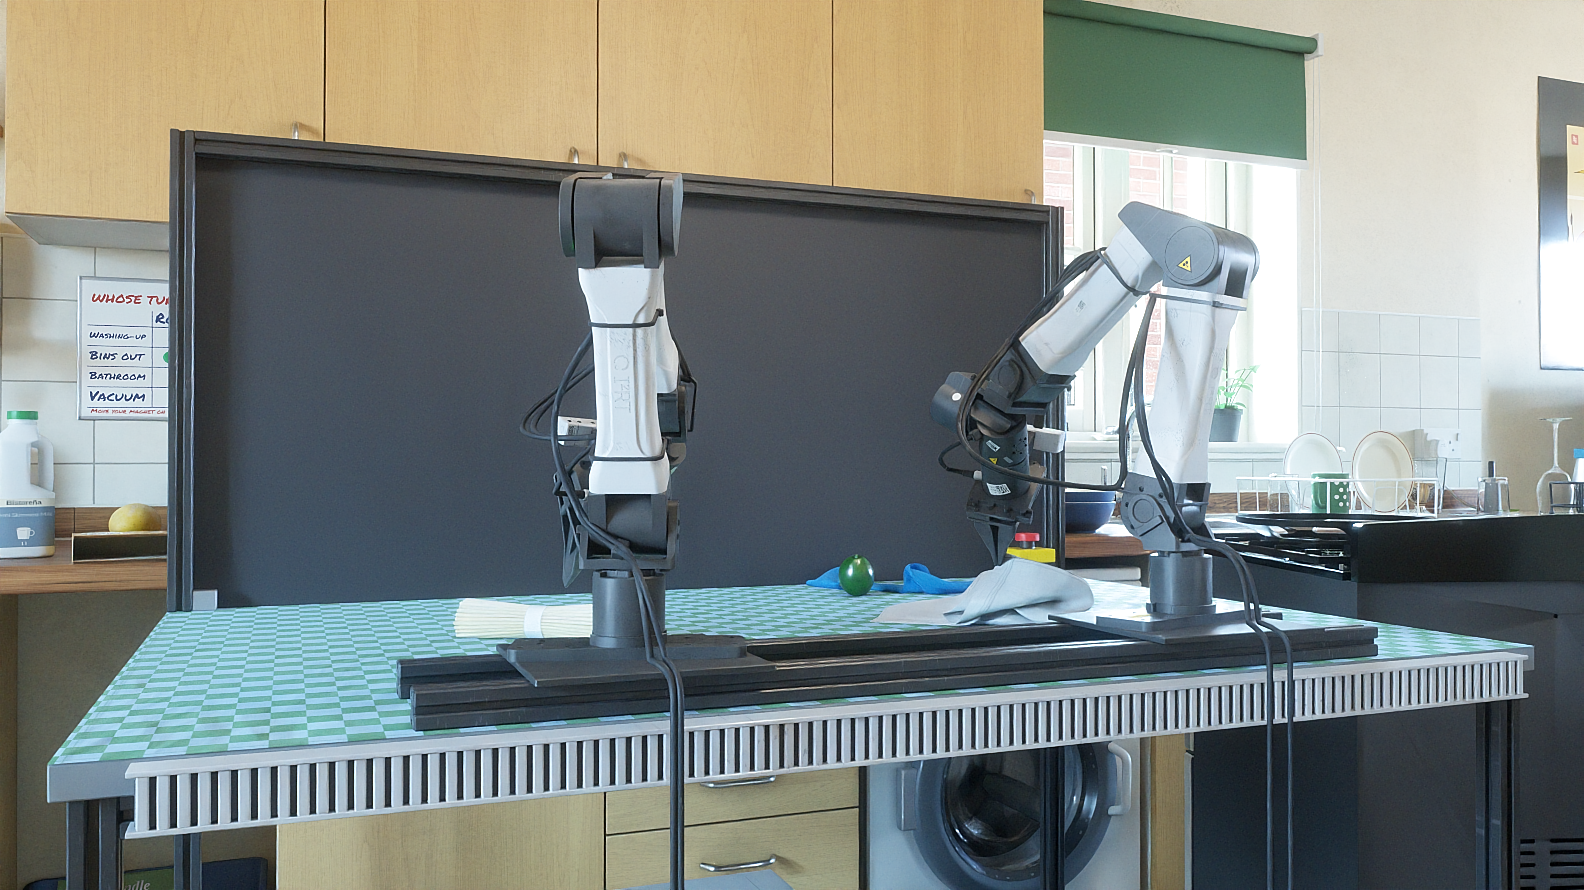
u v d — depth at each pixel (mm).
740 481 2006
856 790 2238
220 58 2119
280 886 1882
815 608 1719
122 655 2337
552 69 2329
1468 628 1687
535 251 1887
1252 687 1187
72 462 2309
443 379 1835
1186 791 2234
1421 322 3564
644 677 990
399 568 1810
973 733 1074
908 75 2605
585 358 1914
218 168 1726
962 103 2652
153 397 2354
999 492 1496
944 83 2637
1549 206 4005
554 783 937
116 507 2326
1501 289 3924
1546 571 1671
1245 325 3570
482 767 917
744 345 2011
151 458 2358
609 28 2370
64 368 2305
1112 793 2412
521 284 1879
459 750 910
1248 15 3345
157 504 2359
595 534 1072
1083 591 1521
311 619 1600
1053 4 3049
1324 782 1739
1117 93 3161
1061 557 2195
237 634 1463
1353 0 3484
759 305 2021
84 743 902
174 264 1677
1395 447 2920
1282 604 1868
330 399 1777
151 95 2079
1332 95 3452
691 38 2430
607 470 1063
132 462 2346
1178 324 1282
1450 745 1684
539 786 932
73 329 2312
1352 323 3468
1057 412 2203
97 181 2048
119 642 2336
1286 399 3430
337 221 1783
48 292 2297
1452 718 1684
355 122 2199
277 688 1120
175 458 1675
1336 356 3445
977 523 1518
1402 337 3537
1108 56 3156
